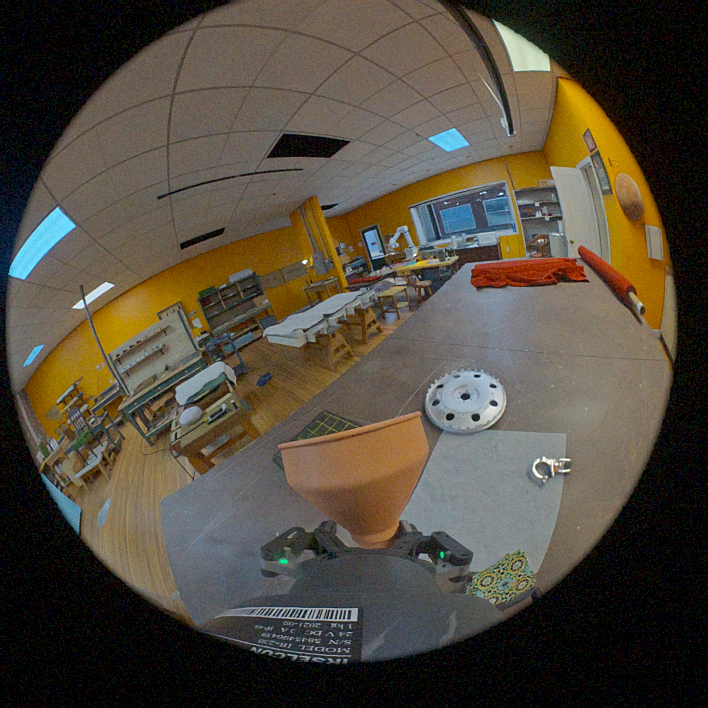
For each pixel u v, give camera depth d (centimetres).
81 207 55.9
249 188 269.8
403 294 503.6
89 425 150.0
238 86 69.5
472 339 88.2
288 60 58.6
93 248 120.9
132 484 119.9
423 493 37.1
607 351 32.3
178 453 119.5
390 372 90.8
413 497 37.1
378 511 11.8
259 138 154.4
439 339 100.3
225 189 234.5
